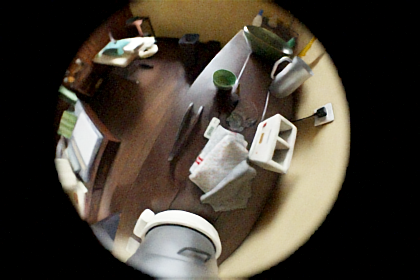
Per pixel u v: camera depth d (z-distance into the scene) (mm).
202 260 103
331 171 103
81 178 724
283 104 356
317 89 215
